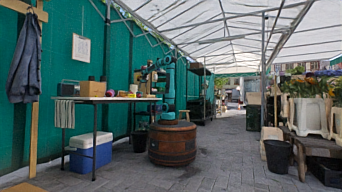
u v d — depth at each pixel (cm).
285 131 191.1
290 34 357.6
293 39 411.1
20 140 144.8
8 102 138.1
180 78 502.9
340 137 135.1
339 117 141.8
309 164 163.8
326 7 267.9
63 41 183.2
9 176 144.0
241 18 373.4
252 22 373.8
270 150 157.3
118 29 256.6
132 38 288.1
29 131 152.9
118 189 125.6
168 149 160.5
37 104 145.9
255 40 475.1
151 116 253.1
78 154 147.6
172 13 326.1
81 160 149.8
